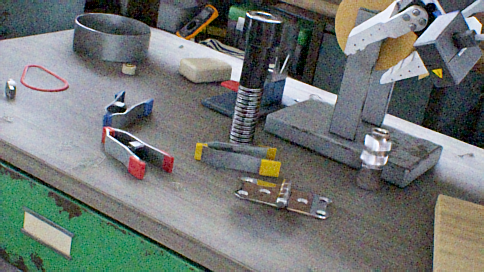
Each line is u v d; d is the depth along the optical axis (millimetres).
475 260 635
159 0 1163
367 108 879
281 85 927
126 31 1074
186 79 979
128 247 664
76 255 703
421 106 2572
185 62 977
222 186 713
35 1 1154
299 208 694
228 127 853
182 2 3420
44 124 770
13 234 747
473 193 806
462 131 3211
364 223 696
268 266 598
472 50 606
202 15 3257
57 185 692
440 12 648
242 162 752
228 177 734
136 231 662
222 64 990
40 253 731
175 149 772
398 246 667
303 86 1041
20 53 955
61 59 962
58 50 993
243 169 754
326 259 624
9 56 938
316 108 897
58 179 689
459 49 597
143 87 922
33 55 957
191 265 630
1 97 814
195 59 989
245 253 610
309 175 772
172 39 1136
